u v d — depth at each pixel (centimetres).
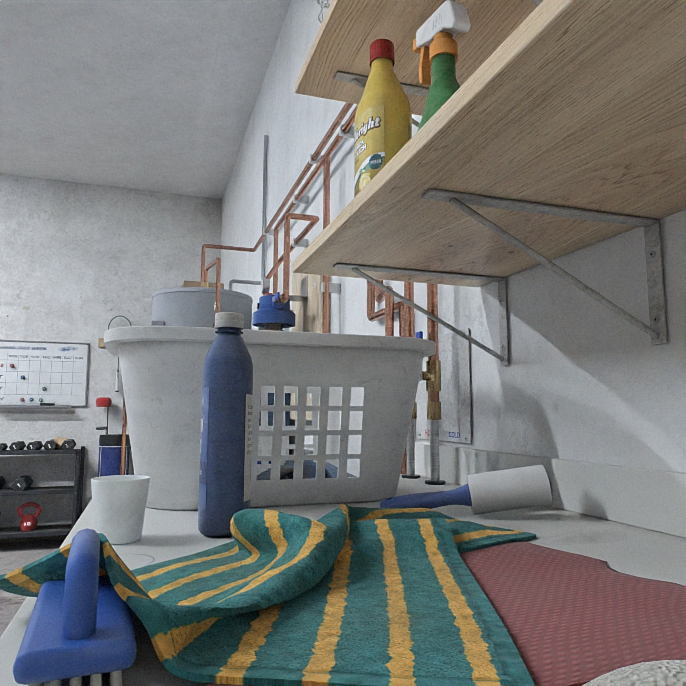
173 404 79.3
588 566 50.8
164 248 528.2
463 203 62.5
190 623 31.3
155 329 76.8
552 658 32.0
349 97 102.6
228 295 288.4
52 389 485.2
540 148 51.4
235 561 50.9
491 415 103.4
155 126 410.1
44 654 25.9
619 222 70.1
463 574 47.1
